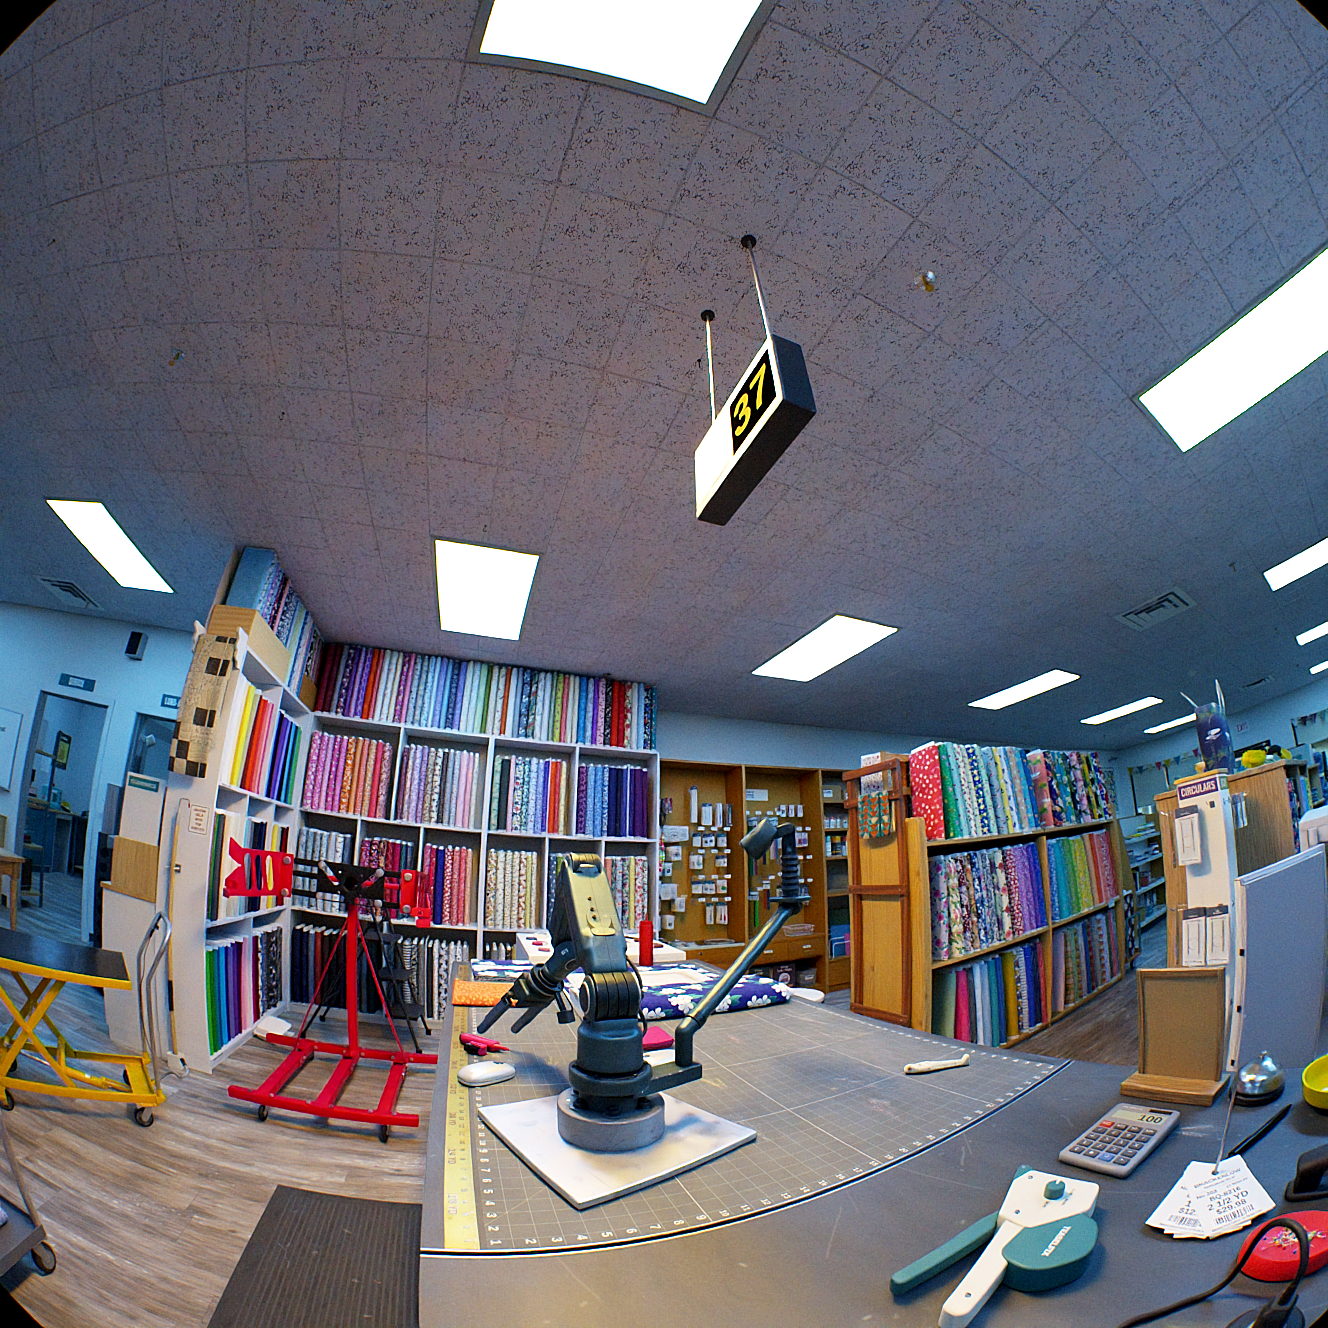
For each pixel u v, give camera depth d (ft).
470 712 12.672
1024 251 3.341
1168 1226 0.456
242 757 7.519
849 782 9.925
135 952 4.823
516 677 13.464
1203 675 14.383
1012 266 3.533
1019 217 3.025
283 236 3.033
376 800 11.222
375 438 5.872
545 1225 1.095
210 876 6.084
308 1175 3.330
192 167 1.933
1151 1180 0.714
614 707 14.149
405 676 12.368
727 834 15.848
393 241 3.437
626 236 3.716
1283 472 4.778
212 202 2.377
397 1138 4.830
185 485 5.965
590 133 2.757
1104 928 9.664
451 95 2.244
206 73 1.141
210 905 5.943
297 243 3.157
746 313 4.514
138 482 5.597
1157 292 3.192
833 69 2.137
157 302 3.086
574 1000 3.953
